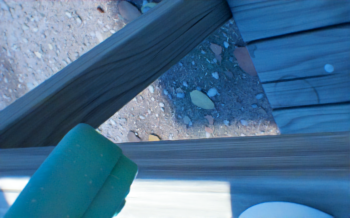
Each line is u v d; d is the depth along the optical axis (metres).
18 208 0.066
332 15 0.789
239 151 0.264
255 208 0.238
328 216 0.220
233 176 0.246
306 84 0.876
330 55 0.825
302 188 0.222
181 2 0.821
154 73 0.772
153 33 0.776
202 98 1.377
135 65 0.749
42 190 0.068
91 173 0.072
